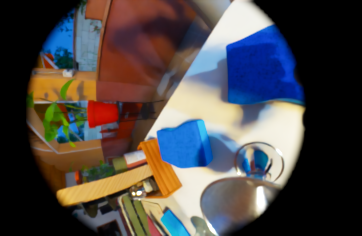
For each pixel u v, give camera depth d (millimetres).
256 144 77
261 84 58
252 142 81
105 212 1509
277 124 64
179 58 1114
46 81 616
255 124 81
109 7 509
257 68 59
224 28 94
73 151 1652
